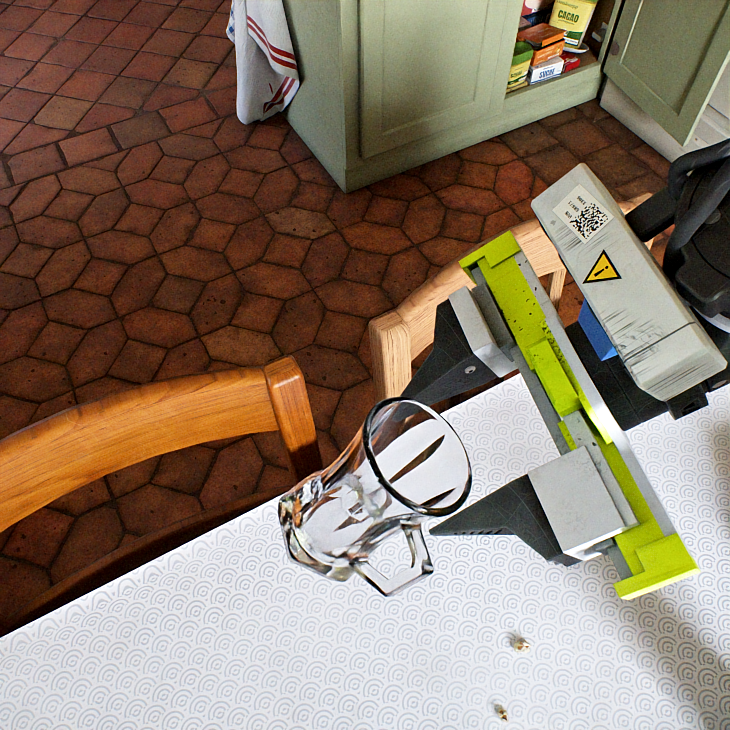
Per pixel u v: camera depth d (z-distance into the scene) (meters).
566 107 2.226
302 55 1.843
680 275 0.216
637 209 0.235
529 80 2.059
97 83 2.335
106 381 1.626
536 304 0.324
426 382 0.339
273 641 0.563
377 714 0.532
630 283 0.220
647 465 0.655
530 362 0.315
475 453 0.663
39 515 1.431
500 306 0.334
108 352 1.675
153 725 0.528
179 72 2.370
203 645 0.562
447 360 0.332
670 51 1.851
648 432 0.676
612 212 0.231
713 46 1.707
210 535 0.615
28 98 2.286
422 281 1.807
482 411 0.690
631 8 1.929
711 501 0.633
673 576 0.253
